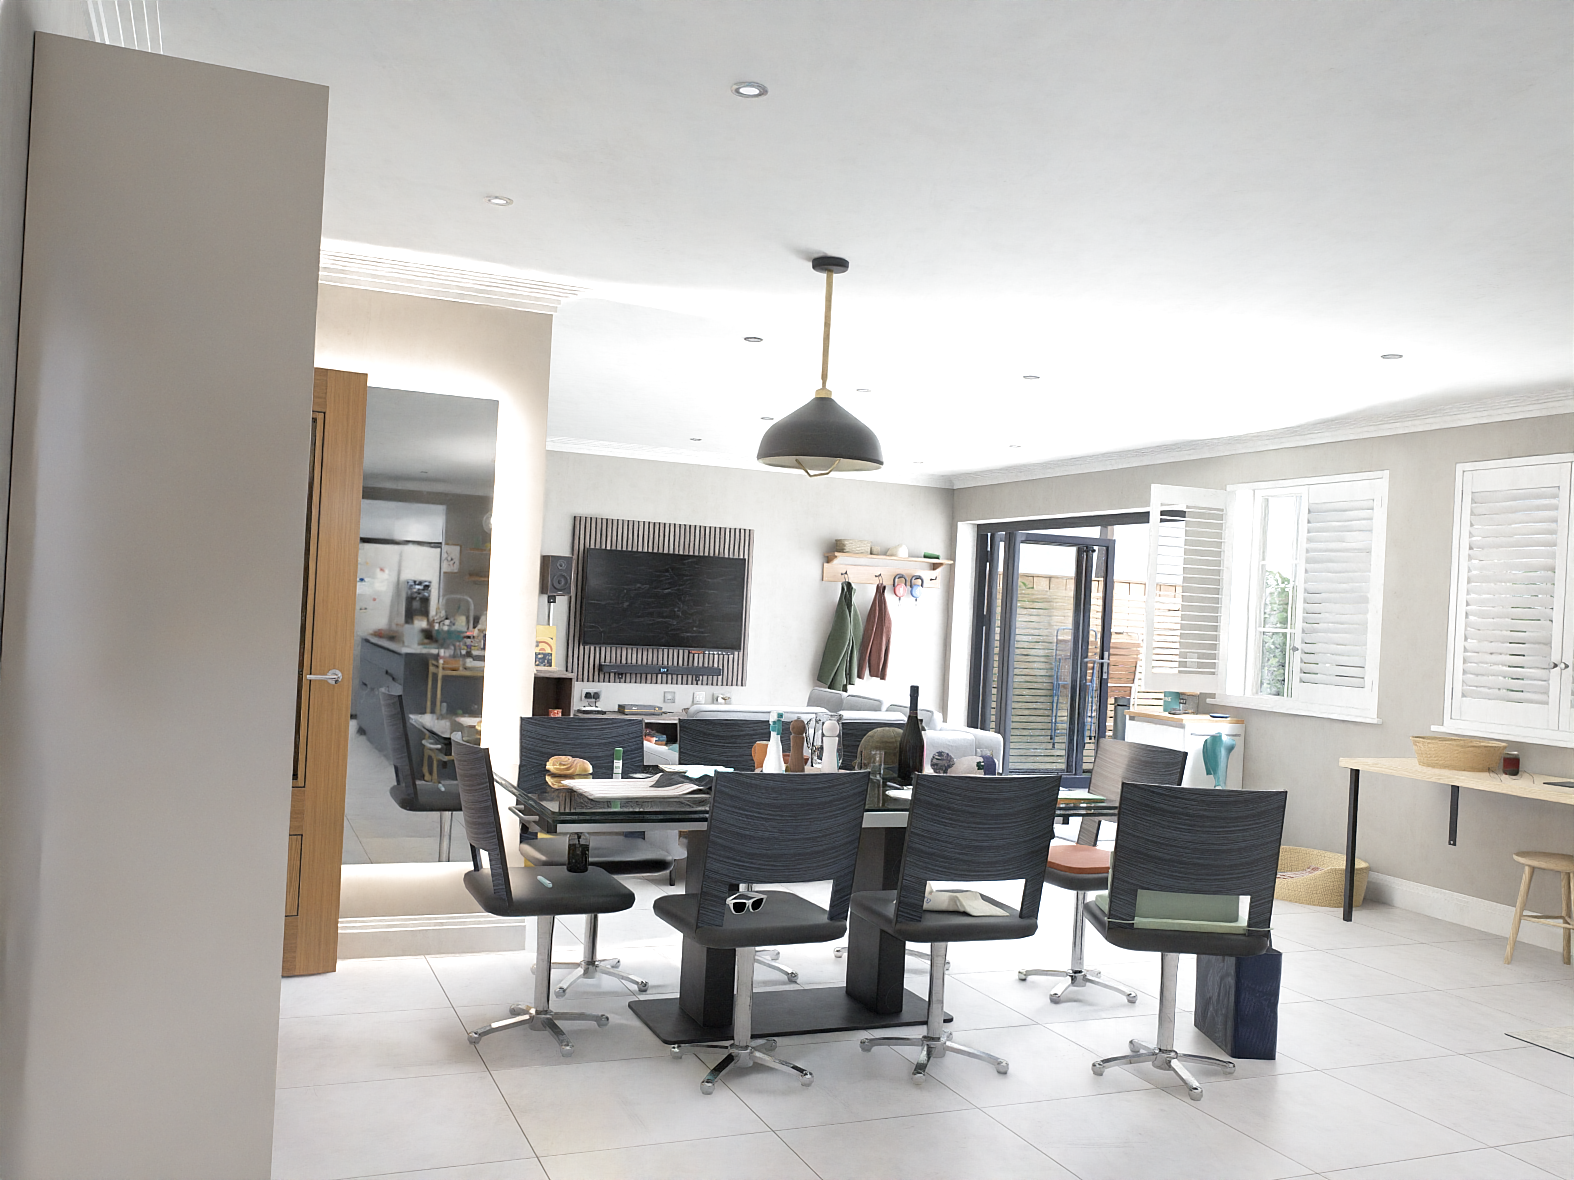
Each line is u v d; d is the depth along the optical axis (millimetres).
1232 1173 3275
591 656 9749
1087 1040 4267
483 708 4942
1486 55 2609
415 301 4823
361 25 2743
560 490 9670
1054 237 3988
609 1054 3899
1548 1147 3556
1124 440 8223
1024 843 3797
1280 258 4085
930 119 3096
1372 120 2964
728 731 5140
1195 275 4331
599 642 9690
